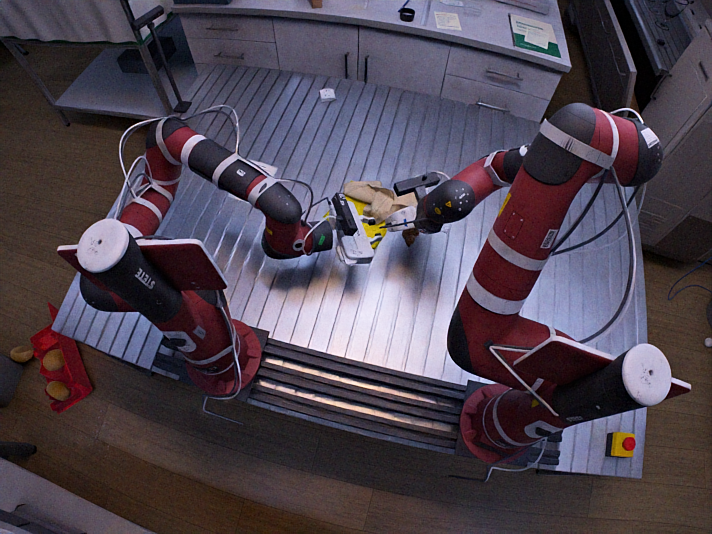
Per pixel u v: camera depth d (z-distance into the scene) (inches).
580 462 38.26
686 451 63.45
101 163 89.96
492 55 60.98
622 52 61.65
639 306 46.53
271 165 54.24
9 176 88.45
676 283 80.15
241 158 36.16
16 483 50.22
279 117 58.17
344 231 39.43
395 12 60.74
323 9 60.61
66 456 60.39
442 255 48.83
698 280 80.73
